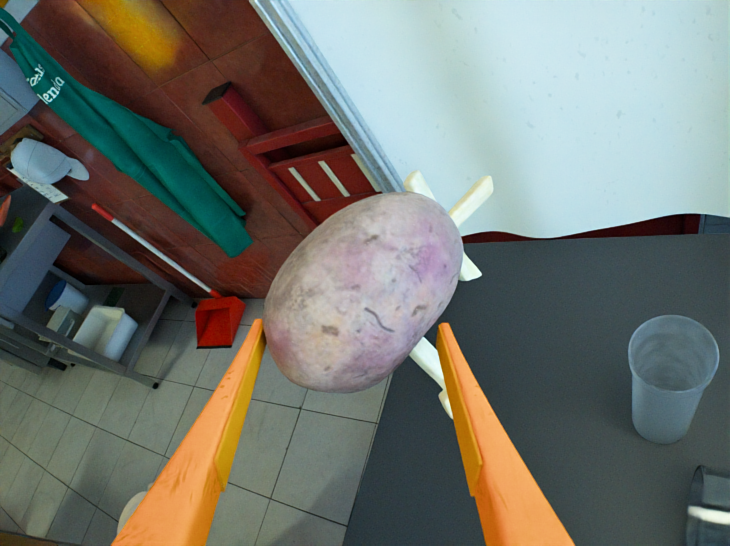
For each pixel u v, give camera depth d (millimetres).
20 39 885
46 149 1330
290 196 1120
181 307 2367
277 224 1429
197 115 1070
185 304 2276
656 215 455
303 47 363
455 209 207
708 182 395
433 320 184
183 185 1208
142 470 1827
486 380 459
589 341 426
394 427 482
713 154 367
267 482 1490
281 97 945
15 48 893
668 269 422
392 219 173
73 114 996
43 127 1306
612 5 286
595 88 345
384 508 436
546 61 334
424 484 431
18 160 1301
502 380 450
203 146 1175
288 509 1393
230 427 137
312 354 165
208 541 1468
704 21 277
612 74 331
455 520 397
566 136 391
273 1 333
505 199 493
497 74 354
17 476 2314
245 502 1487
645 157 393
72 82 979
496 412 435
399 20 352
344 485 1347
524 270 508
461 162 475
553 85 351
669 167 398
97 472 1971
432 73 387
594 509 345
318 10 357
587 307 446
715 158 369
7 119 1140
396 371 521
